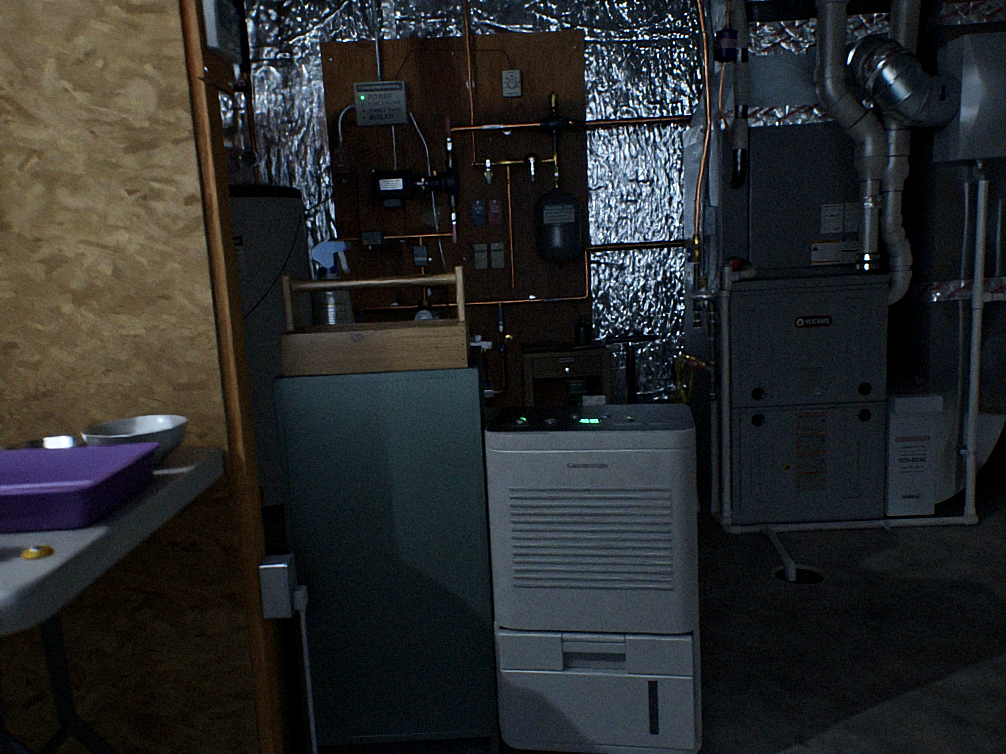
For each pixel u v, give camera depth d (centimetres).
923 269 296.8
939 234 288.8
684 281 358.2
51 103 135.3
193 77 135.9
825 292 286.9
